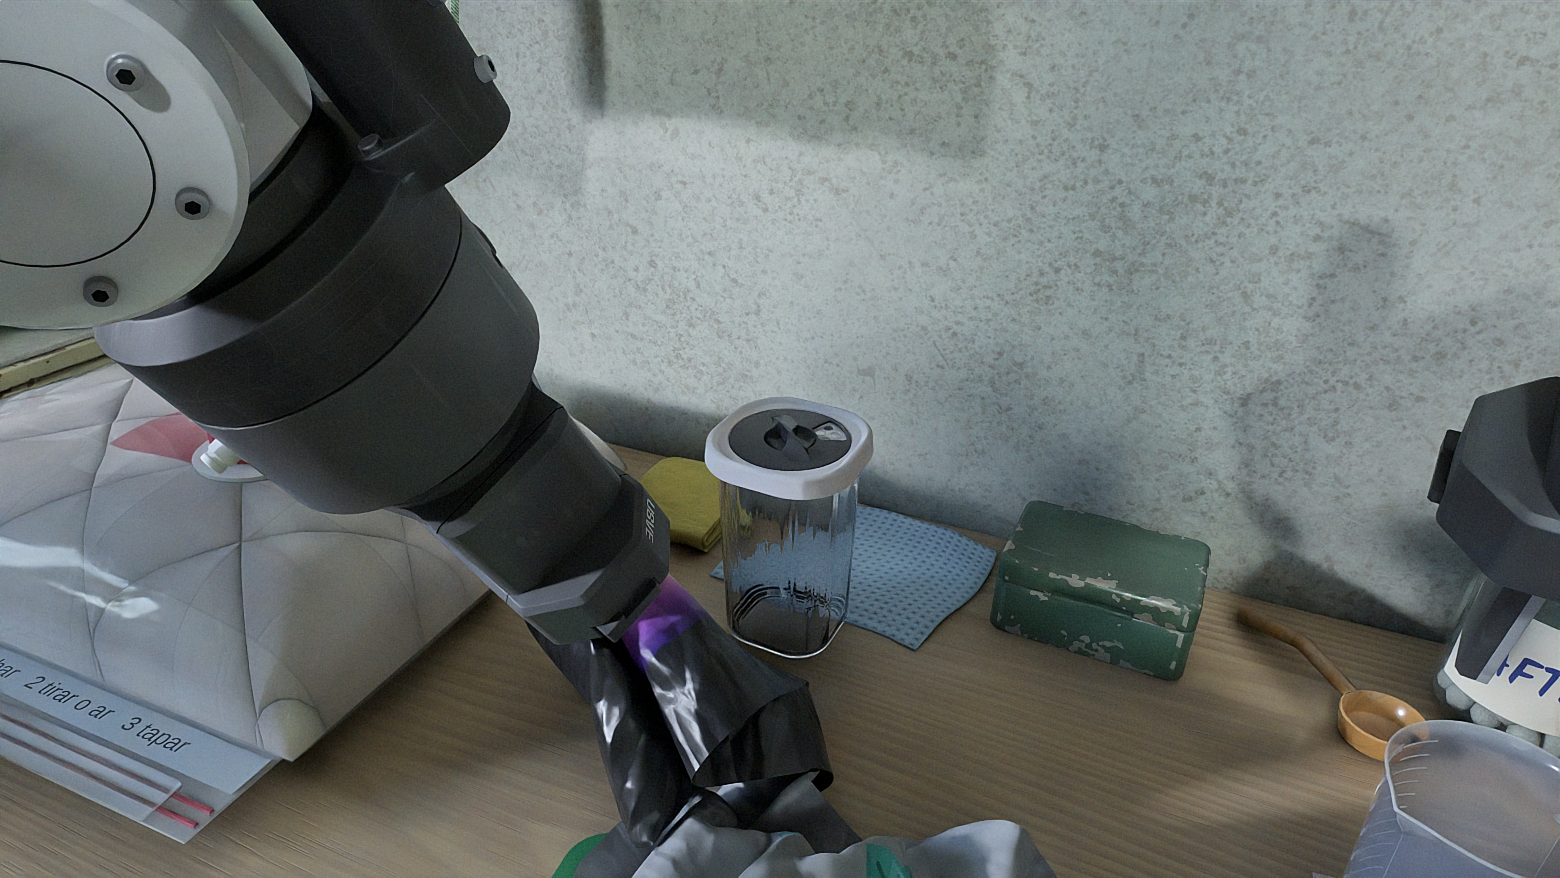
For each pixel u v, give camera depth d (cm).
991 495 65.4
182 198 16.1
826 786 43.2
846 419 51.4
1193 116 51.3
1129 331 57.3
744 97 60.6
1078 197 55.3
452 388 24.3
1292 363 54.5
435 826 42.3
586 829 42.6
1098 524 57.8
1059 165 55.0
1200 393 57.2
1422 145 47.8
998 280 59.2
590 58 63.6
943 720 49.6
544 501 28.3
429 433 24.4
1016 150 55.6
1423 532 55.4
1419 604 57.2
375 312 22.0
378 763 45.4
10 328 76.1
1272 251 52.5
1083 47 52.0
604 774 45.4
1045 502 59.9
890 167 58.9
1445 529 24.0
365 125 21.8
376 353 22.4
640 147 64.9
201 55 15.6
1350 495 56.2
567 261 71.0
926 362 63.3
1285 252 52.3
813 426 50.7
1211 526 60.3
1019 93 54.3
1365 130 48.5
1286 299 53.2
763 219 63.6
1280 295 53.3
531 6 63.7
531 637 54.2
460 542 27.0
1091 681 52.7
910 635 55.4
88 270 16.5
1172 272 55.0
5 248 15.7
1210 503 59.7
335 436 23.2
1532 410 23.3
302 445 23.2
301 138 21.1
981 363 61.8
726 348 68.8
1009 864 35.3
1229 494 59.0
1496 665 26.3
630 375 73.1
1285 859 42.4
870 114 58.0
